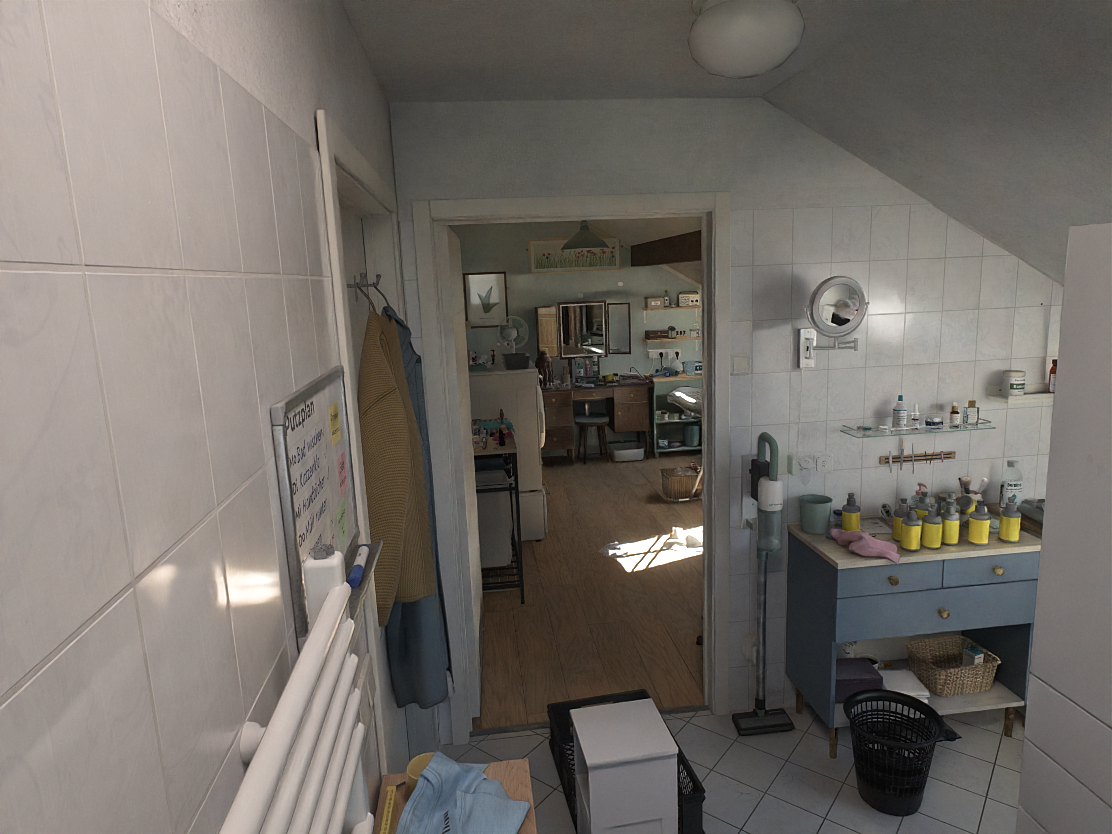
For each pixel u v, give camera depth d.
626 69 2.102
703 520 2.838
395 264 2.225
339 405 1.143
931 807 2.370
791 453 2.746
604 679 3.206
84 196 0.430
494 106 2.406
